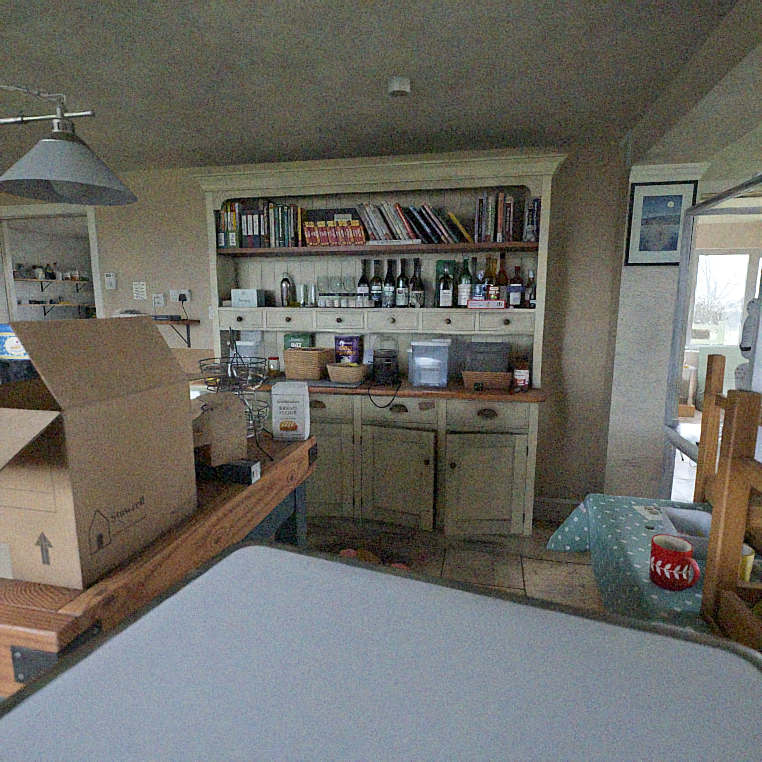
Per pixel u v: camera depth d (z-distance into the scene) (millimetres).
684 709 459
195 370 3453
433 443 2610
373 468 2794
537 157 2500
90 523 829
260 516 1356
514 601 626
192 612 601
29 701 467
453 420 2659
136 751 415
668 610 988
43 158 1105
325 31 1620
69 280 7003
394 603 620
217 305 3073
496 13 1516
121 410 888
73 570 816
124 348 957
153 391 970
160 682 490
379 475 2785
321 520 2914
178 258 3406
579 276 2877
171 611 602
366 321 2886
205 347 3473
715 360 1485
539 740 426
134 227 3440
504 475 2624
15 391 1038
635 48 1723
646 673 504
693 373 5856
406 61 1821
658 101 2141
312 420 2835
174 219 3366
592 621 585
